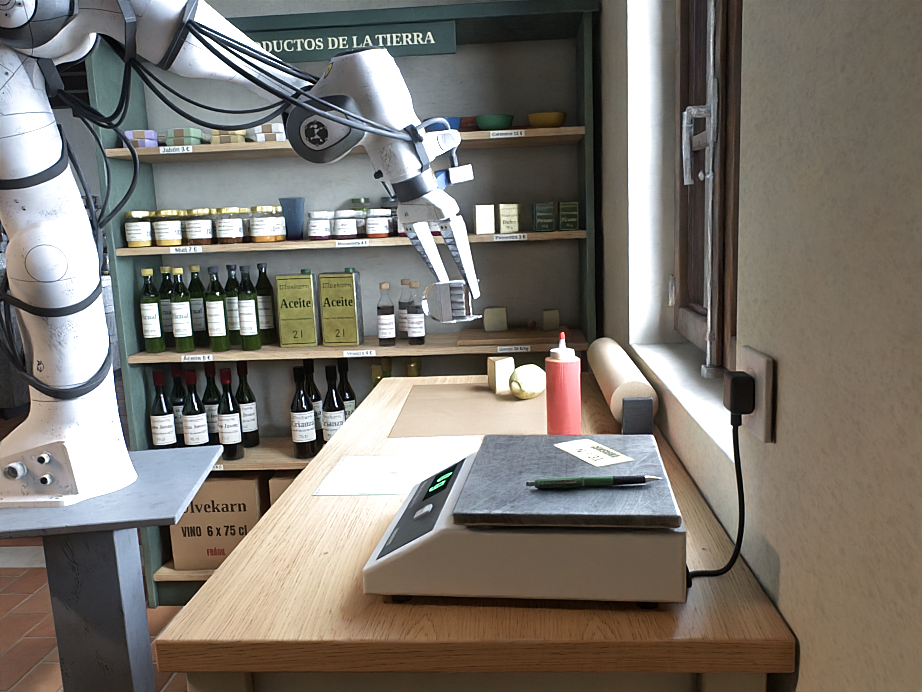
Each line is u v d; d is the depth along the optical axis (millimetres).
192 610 801
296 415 2504
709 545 907
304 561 907
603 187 2301
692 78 1591
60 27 984
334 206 2663
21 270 988
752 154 806
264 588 843
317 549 939
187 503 1085
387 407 1651
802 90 665
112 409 1143
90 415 1108
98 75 2351
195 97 2629
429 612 777
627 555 746
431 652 728
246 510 2582
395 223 2577
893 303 515
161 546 2667
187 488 1129
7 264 993
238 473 2639
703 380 1373
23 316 1053
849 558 594
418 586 780
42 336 1063
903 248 500
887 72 514
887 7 511
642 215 1743
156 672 2239
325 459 1300
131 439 2518
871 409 551
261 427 2816
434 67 2564
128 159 2491
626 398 1324
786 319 721
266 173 2658
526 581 764
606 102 2153
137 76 2591
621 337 1972
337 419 2502
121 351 2469
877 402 542
